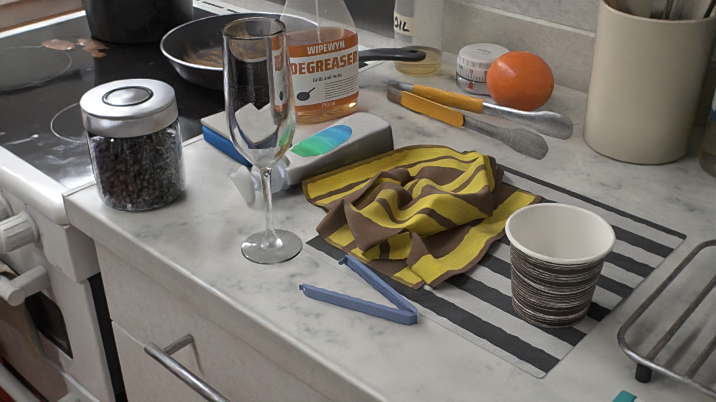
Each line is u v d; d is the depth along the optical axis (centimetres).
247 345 75.1
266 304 69.7
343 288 71.6
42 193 90.2
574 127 98.9
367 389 60.9
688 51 83.4
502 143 95.4
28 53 128.2
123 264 87.2
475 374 62.1
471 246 76.0
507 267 73.9
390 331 66.5
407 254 74.3
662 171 89.3
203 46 127.7
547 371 62.2
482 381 61.5
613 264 74.2
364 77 113.0
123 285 89.4
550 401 59.7
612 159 91.8
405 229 73.7
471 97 100.7
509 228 65.7
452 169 87.3
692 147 94.1
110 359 102.6
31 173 94.2
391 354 64.2
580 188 86.2
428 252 71.8
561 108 103.6
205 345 81.2
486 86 106.2
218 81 112.1
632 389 60.6
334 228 78.5
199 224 80.7
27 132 103.9
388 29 126.0
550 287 63.9
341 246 76.6
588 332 66.1
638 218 80.9
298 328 67.0
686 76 85.0
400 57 103.6
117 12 127.8
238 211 82.8
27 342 107.0
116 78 119.1
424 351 64.4
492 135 95.1
